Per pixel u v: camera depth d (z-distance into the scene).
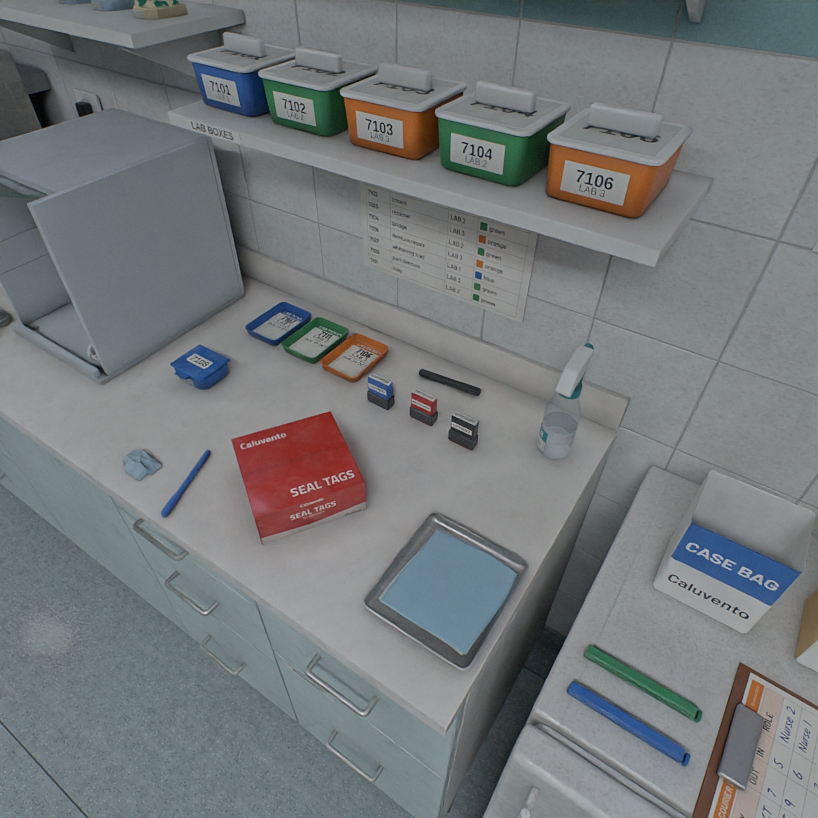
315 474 0.889
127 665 1.635
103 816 1.380
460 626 0.784
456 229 1.013
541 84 0.801
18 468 1.585
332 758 1.472
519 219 0.678
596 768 0.719
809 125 0.663
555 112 0.710
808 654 0.788
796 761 0.717
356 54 0.933
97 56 1.295
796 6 0.613
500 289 1.034
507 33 0.788
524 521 0.915
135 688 1.590
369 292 1.240
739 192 0.742
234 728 1.520
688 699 0.772
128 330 1.136
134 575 1.529
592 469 0.993
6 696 1.573
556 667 0.801
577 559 1.367
